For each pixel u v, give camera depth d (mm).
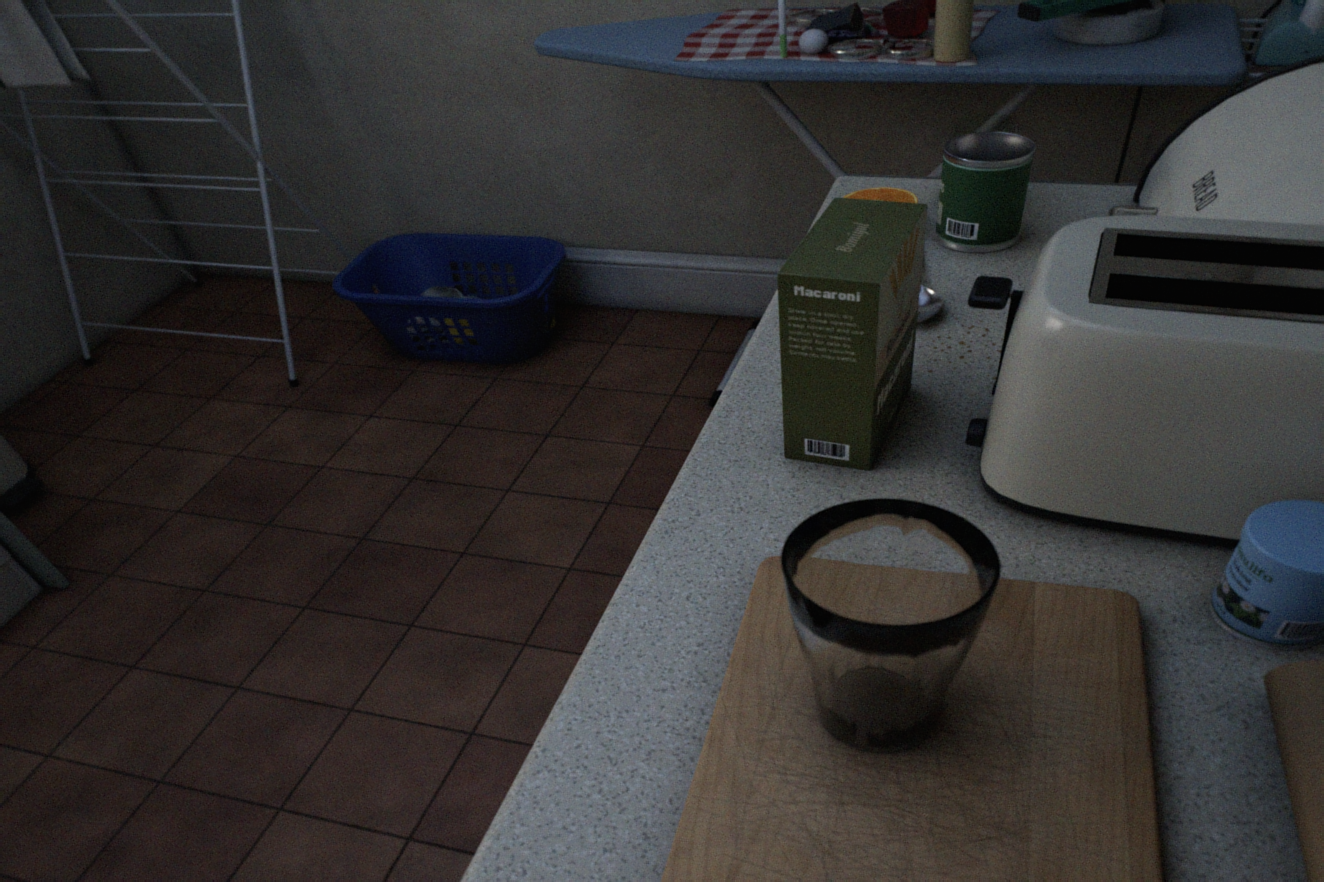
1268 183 775
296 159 2513
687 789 544
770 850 494
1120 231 640
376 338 2562
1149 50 1508
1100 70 1466
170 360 2560
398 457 2163
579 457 2112
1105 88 1877
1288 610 557
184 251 2873
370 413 2302
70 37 2405
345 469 2146
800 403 707
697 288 2470
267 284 2844
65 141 2464
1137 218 654
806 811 508
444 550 1922
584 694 600
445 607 1805
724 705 563
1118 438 603
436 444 2189
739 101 2086
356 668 1710
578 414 2233
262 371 2482
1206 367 551
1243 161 824
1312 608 551
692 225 2356
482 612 1788
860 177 1134
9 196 2354
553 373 2369
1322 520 555
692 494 733
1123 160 1927
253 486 2126
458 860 1419
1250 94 908
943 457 743
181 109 2485
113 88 2490
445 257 2515
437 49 2175
